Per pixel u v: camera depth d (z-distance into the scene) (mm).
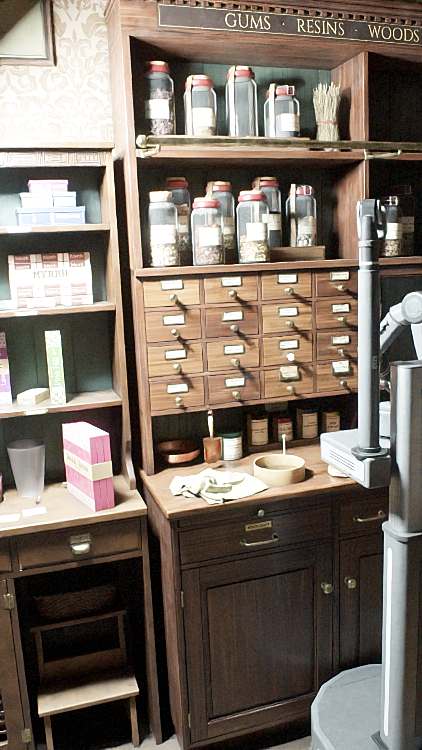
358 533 2037
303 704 2083
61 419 2208
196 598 1897
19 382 2145
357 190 2208
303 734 2127
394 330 1831
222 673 1972
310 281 2169
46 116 2050
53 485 2164
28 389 2157
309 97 2289
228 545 1901
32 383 2158
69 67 2051
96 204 2128
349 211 2273
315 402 2496
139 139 1708
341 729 1814
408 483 1558
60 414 2205
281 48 2029
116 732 2171
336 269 2191
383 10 2052
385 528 1624
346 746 1748
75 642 2357
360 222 1516
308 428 2365
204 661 1944
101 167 2033
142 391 2050
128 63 1861
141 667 2256
